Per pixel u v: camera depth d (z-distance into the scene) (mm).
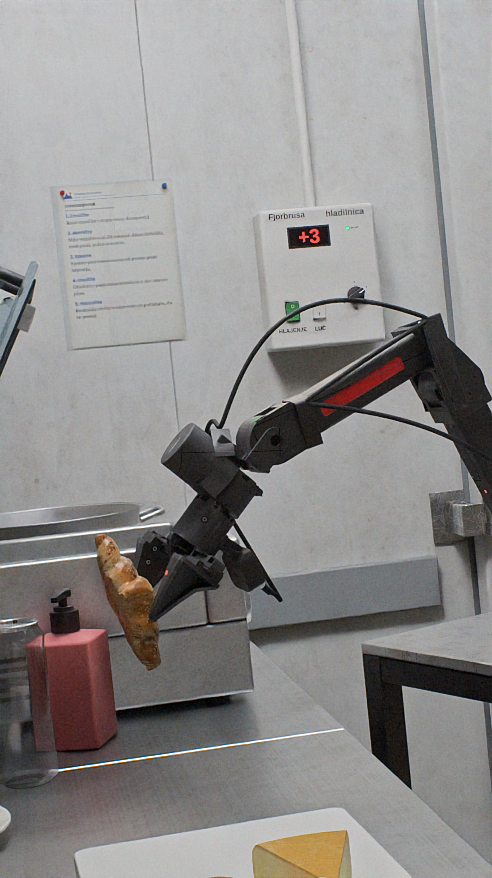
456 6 2549
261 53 2564
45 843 1241
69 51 2501
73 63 2503
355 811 1244
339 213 2525
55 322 2507
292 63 2550
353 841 1111
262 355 2576
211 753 1494
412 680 1792
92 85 2510
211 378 2560
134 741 1581
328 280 2524
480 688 1682
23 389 2499
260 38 2563
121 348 2529
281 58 2571
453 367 1664
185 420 2553
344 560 2613
